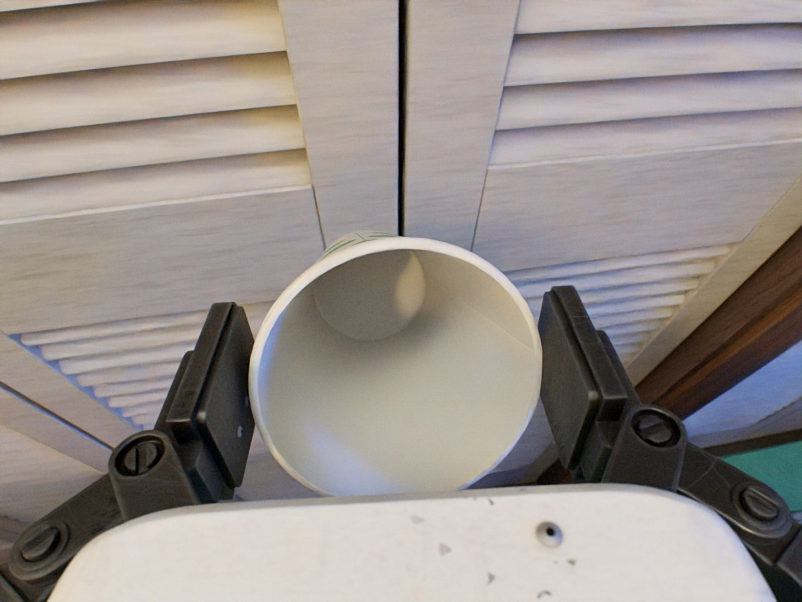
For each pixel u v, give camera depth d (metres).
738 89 0.277
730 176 0.332
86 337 0.372
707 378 0.585
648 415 0.100
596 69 0.246
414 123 0.253
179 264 0.315
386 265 0.225
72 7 0.193
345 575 0.062
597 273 0.432
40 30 0.194
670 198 0.342
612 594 0.060
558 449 0.123
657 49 0.247
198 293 0.345
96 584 0.062
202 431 0.101
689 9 0.227
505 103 0.262
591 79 0.251
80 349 0.388
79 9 0.194
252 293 0.356
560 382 0.119
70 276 0.307
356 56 0.217
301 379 0.168
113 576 0.063
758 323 0.489
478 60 0.229
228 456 0.111
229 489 0.116
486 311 0.160
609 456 0.100
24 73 0.200
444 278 0.195
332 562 0.063
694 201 0.350
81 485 0.688
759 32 0.252
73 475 0.644
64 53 0.197
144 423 0.528
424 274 0.228
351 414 0.176
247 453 0.125
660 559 0.063
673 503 0.069
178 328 0.395
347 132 0.251
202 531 0.067
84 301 0.330
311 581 0.062
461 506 0.069
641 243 0.385
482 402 0.160
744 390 0.848
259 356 0.121
